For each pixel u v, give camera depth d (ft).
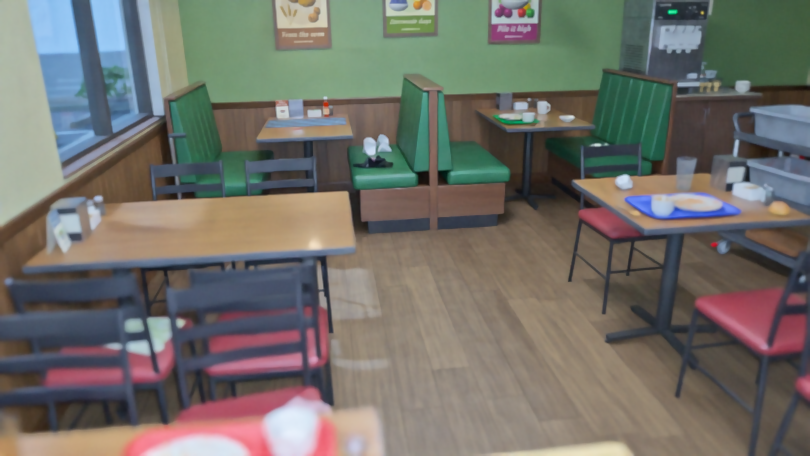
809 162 12.095
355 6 16.639
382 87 17.466
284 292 5.828
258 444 3.912
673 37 15.920
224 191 10.573
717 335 9.838
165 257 7.098
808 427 7.574
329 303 10.040
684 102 16.240
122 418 8.018
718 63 18.442
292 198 9.335
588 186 9.662
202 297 5.611
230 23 16.392
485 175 14.726
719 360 9.125
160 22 14.226
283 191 18.108
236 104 17.068
